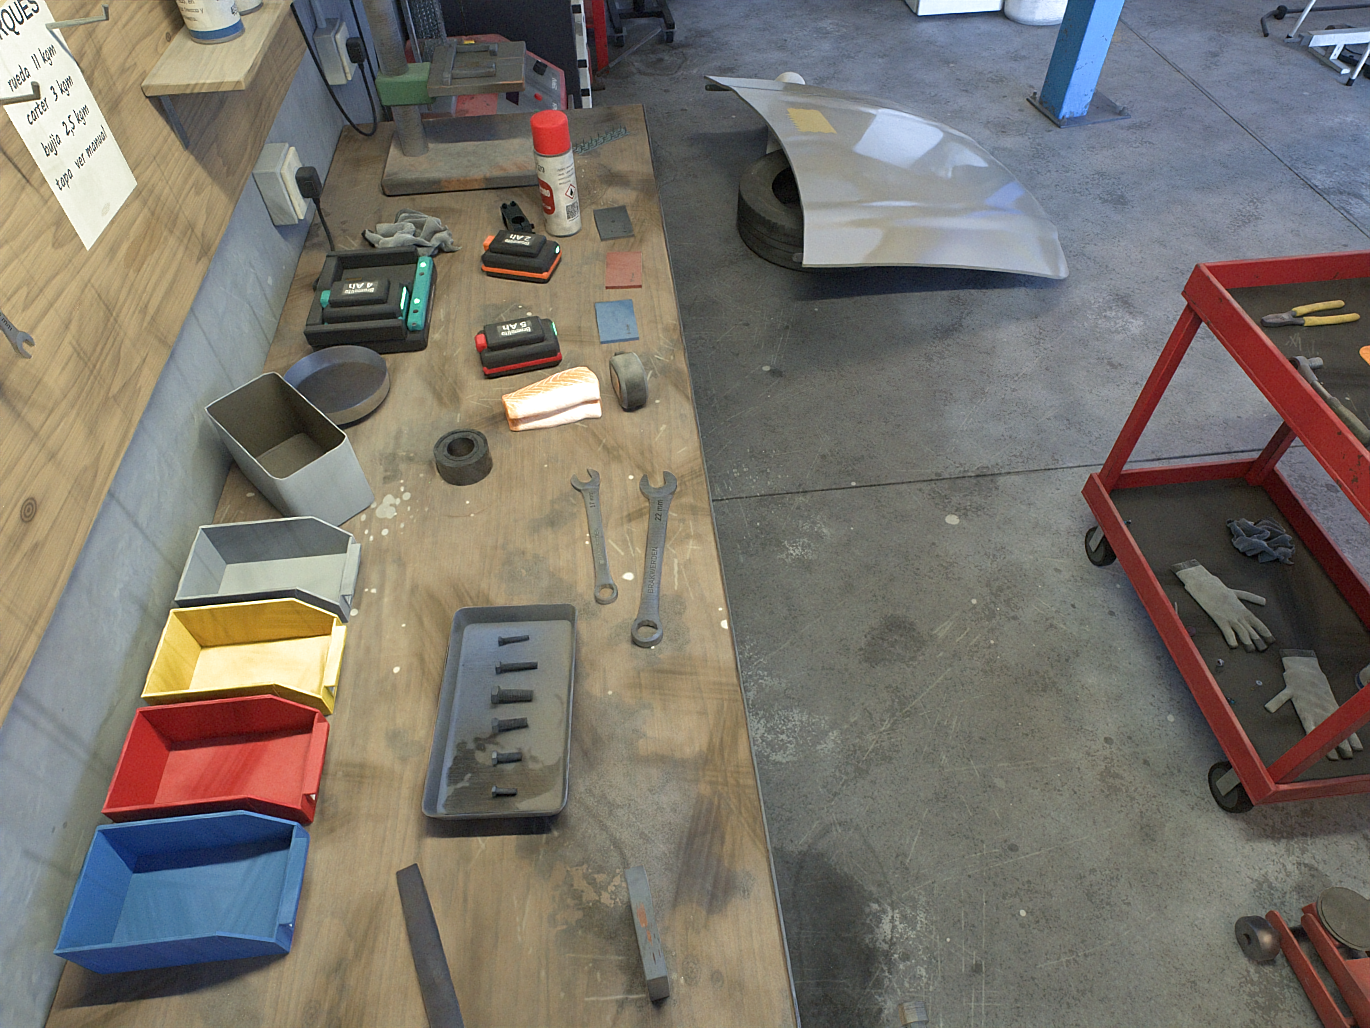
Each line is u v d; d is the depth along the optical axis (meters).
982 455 2.390
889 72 4.022
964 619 2.039
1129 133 3.584
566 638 0.965
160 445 1.009
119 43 0.962
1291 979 1.530
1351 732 1.370
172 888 0.801
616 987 0.743
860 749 1.831
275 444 1.178
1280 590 1.854
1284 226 3.104
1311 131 3.561
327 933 0.777
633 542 1.065
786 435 2.458
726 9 4.576
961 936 1.588
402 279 1.394
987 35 4.277
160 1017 0.736
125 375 0.914
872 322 2.790
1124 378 2.586
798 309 2.844
